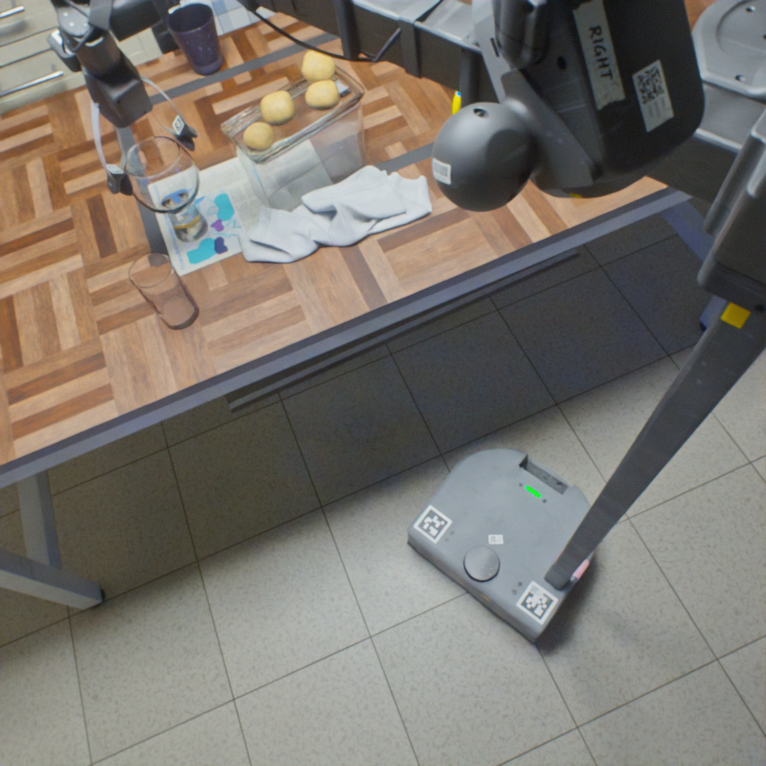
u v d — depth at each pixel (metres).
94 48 0.636
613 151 0.263
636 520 1.440
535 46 0.252
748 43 0.405
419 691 1.326
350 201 0.997
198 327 0.939
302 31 1.248
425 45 0.457
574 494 1.322
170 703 1.370
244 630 1.424
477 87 0.452
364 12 0.472
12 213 1.098
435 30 0.433
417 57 0.468
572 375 1.627
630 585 1.377
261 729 1.326
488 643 1.355
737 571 1.366
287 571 1.475
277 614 1.432
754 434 1.502
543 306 1.734
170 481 1.615
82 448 0.931
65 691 1.405
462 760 1.260
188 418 1.695
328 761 1.285
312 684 1.356
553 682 1.306
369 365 1.709
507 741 1.267
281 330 0.920
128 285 0.993
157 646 1.428
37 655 1.449
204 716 1.350
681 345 1.632
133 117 0.732
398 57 0.484
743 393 1.553
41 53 1.363
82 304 0.985
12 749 1.362
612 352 1.645
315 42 1.226
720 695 1.263
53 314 0.982
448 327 1.737
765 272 0.346
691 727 1.243
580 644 1.334
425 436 1.594
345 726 1.311
